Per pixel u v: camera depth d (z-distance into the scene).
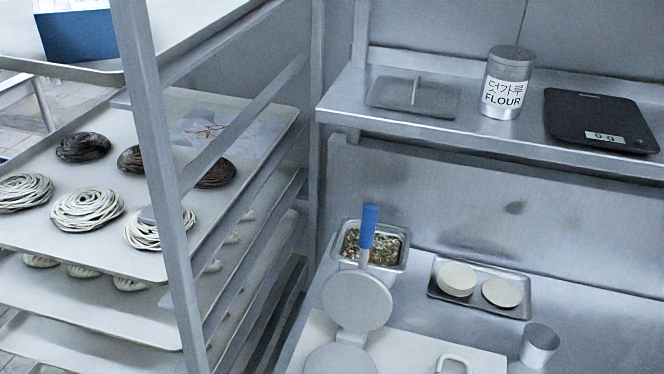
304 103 1.220
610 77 0.987
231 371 1.128
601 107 0.919
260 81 1.219
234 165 0.985
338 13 1.074
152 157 0.536
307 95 1.205
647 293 1.181
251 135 1.087
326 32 1.105
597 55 0.980
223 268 0.964
